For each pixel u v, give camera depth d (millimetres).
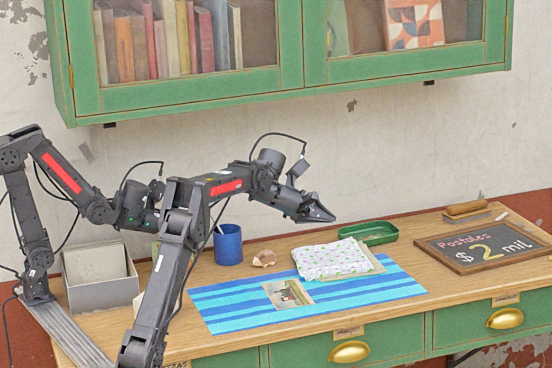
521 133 2814
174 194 1949
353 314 2244
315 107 2581
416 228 2689
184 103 2246
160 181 2383
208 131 2506
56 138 2386
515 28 2699
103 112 2187
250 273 2467
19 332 2506
